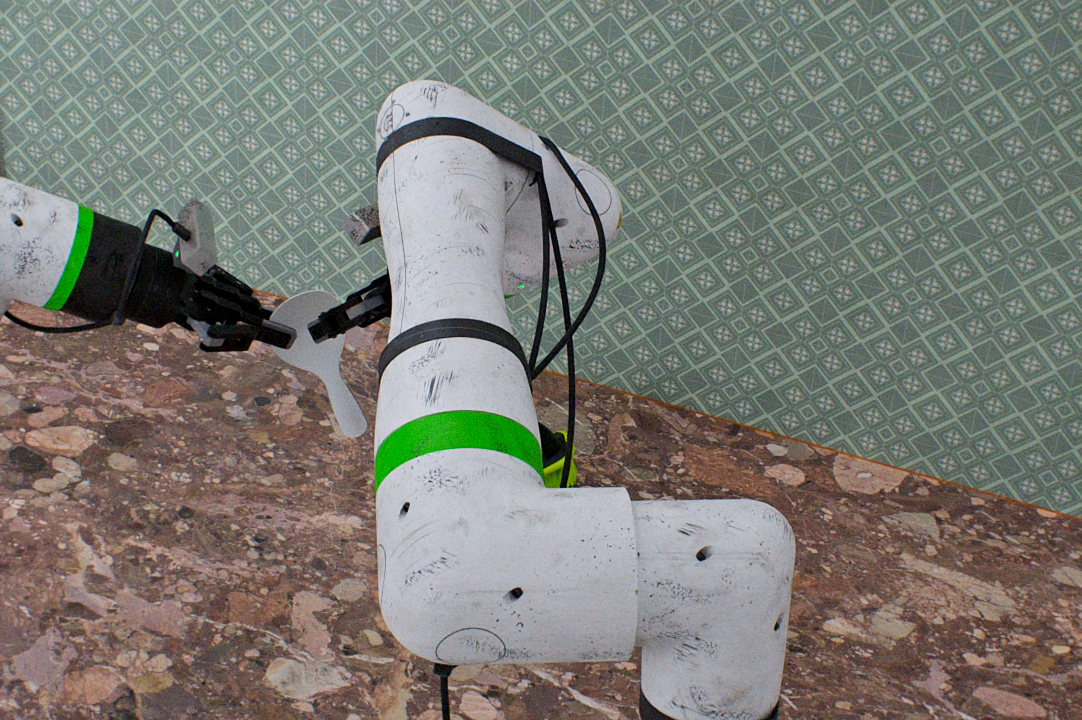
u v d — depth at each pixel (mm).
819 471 2592
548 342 2721
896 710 2231
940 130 2346
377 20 2568
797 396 2609
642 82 2466
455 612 1385
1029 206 2351
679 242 2561
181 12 2681
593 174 1763
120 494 2472
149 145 2817
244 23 2650
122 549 2386
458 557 1387
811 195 2454
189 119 2766
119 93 2791
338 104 2657
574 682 2240
